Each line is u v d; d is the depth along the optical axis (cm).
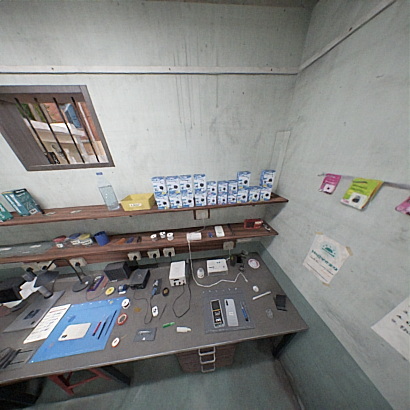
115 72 63.0
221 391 99.4
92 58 60.8
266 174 78.3
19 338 79.9
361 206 46.9
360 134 47.8
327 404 70.6
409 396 41.3
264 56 67.1
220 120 78.4
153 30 58.9
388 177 41.9
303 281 80.1
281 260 99.8
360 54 46.0
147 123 75.1
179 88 69.4
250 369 108.7
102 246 94.7
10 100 70.1
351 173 51.5
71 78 63.1
